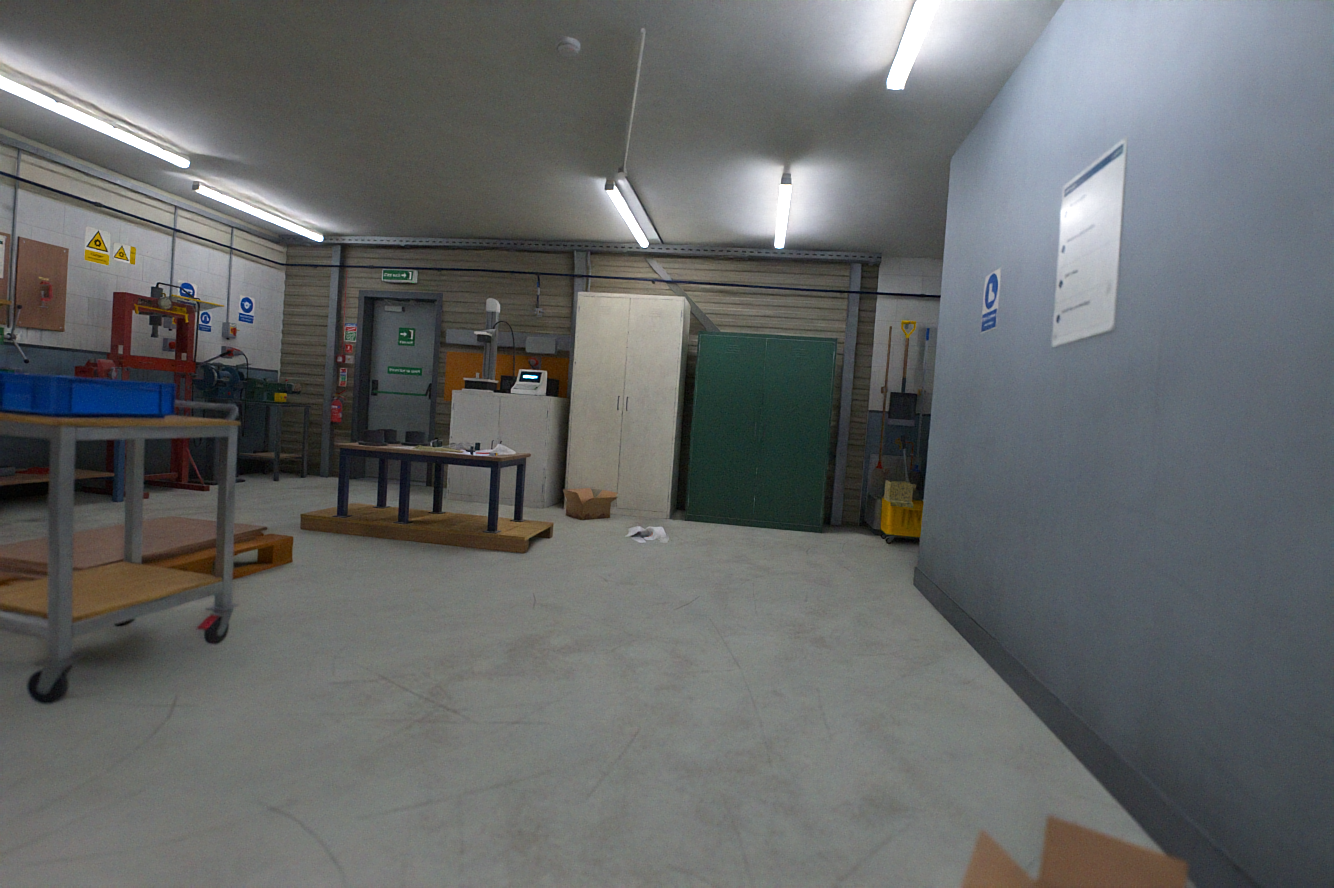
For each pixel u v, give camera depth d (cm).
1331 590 107.0
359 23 280.3
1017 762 181.3
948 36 261.0
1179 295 156.4
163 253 548.0
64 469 167.9
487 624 267.8
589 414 585.9
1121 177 186.3
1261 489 125.4
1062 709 196.1
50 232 453.4
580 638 259.8
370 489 624.5
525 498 588.7
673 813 148.1
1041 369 235.4
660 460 578.1
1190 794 137.2
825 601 341.4
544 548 421.5
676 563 406.2
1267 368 126.0
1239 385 133.7
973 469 302.6
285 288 697.8
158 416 206.8
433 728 178.5
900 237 544.2
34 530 356.8
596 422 585.2
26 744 149.9
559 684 214.5
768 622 298.6
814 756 178.7
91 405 183.0
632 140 389.5
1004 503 261.3
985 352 297.9
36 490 458.4
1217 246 143.2
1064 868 111.1
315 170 475.6
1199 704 137.6
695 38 277.7
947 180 413.0
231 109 375.3
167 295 555.8
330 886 116.3
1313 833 105.0
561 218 562.0
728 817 148.0
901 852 138.8
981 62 277.4
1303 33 119.5
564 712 194.7
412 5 265.3
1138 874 106.0
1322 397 112.1
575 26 274.5
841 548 496.2
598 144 398.8
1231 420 135.4
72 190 468.4
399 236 660.8
